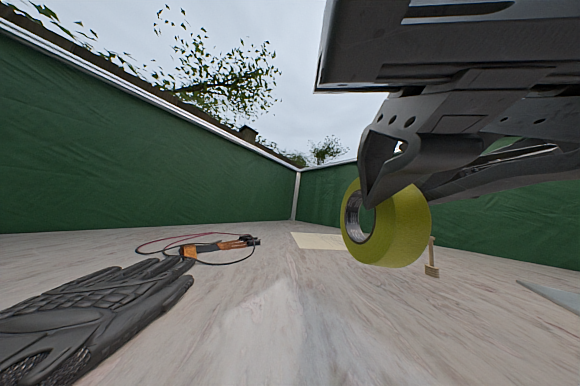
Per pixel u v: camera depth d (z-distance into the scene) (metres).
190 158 0.538
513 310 0.160
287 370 0.084
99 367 0.078
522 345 0.114
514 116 0.052
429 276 0.236
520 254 0.388
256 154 0.800
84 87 0.351
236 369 0.082
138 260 0.210
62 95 0.328
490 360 0.100
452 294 0.184
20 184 0.293
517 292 0.204
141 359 0.084
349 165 0.833
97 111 0.367
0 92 0.275
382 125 0.056
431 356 0.099
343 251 0.343
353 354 0.096
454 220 0.494
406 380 0.084
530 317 0.150
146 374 0.077
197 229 0.464
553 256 0.360
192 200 0.542
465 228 0.473
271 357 0.090
